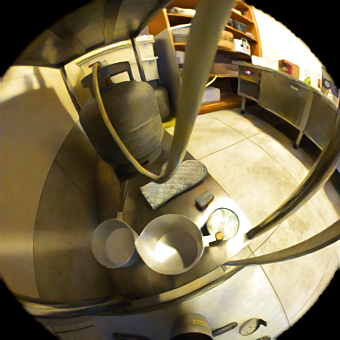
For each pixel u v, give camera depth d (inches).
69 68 24.01
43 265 5.62
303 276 6.62
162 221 12.01
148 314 6.47
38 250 6.16
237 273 7.95
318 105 8.61
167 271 9.56
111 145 17.44
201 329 3.28
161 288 10.77
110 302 6.92
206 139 37.95
